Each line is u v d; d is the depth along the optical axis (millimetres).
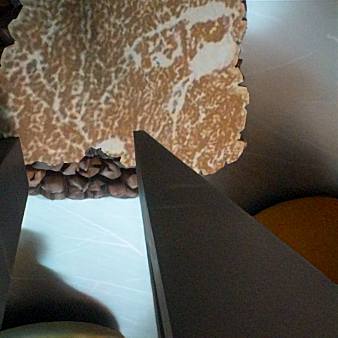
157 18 127
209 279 80
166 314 79
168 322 77
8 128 122
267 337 71
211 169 146
